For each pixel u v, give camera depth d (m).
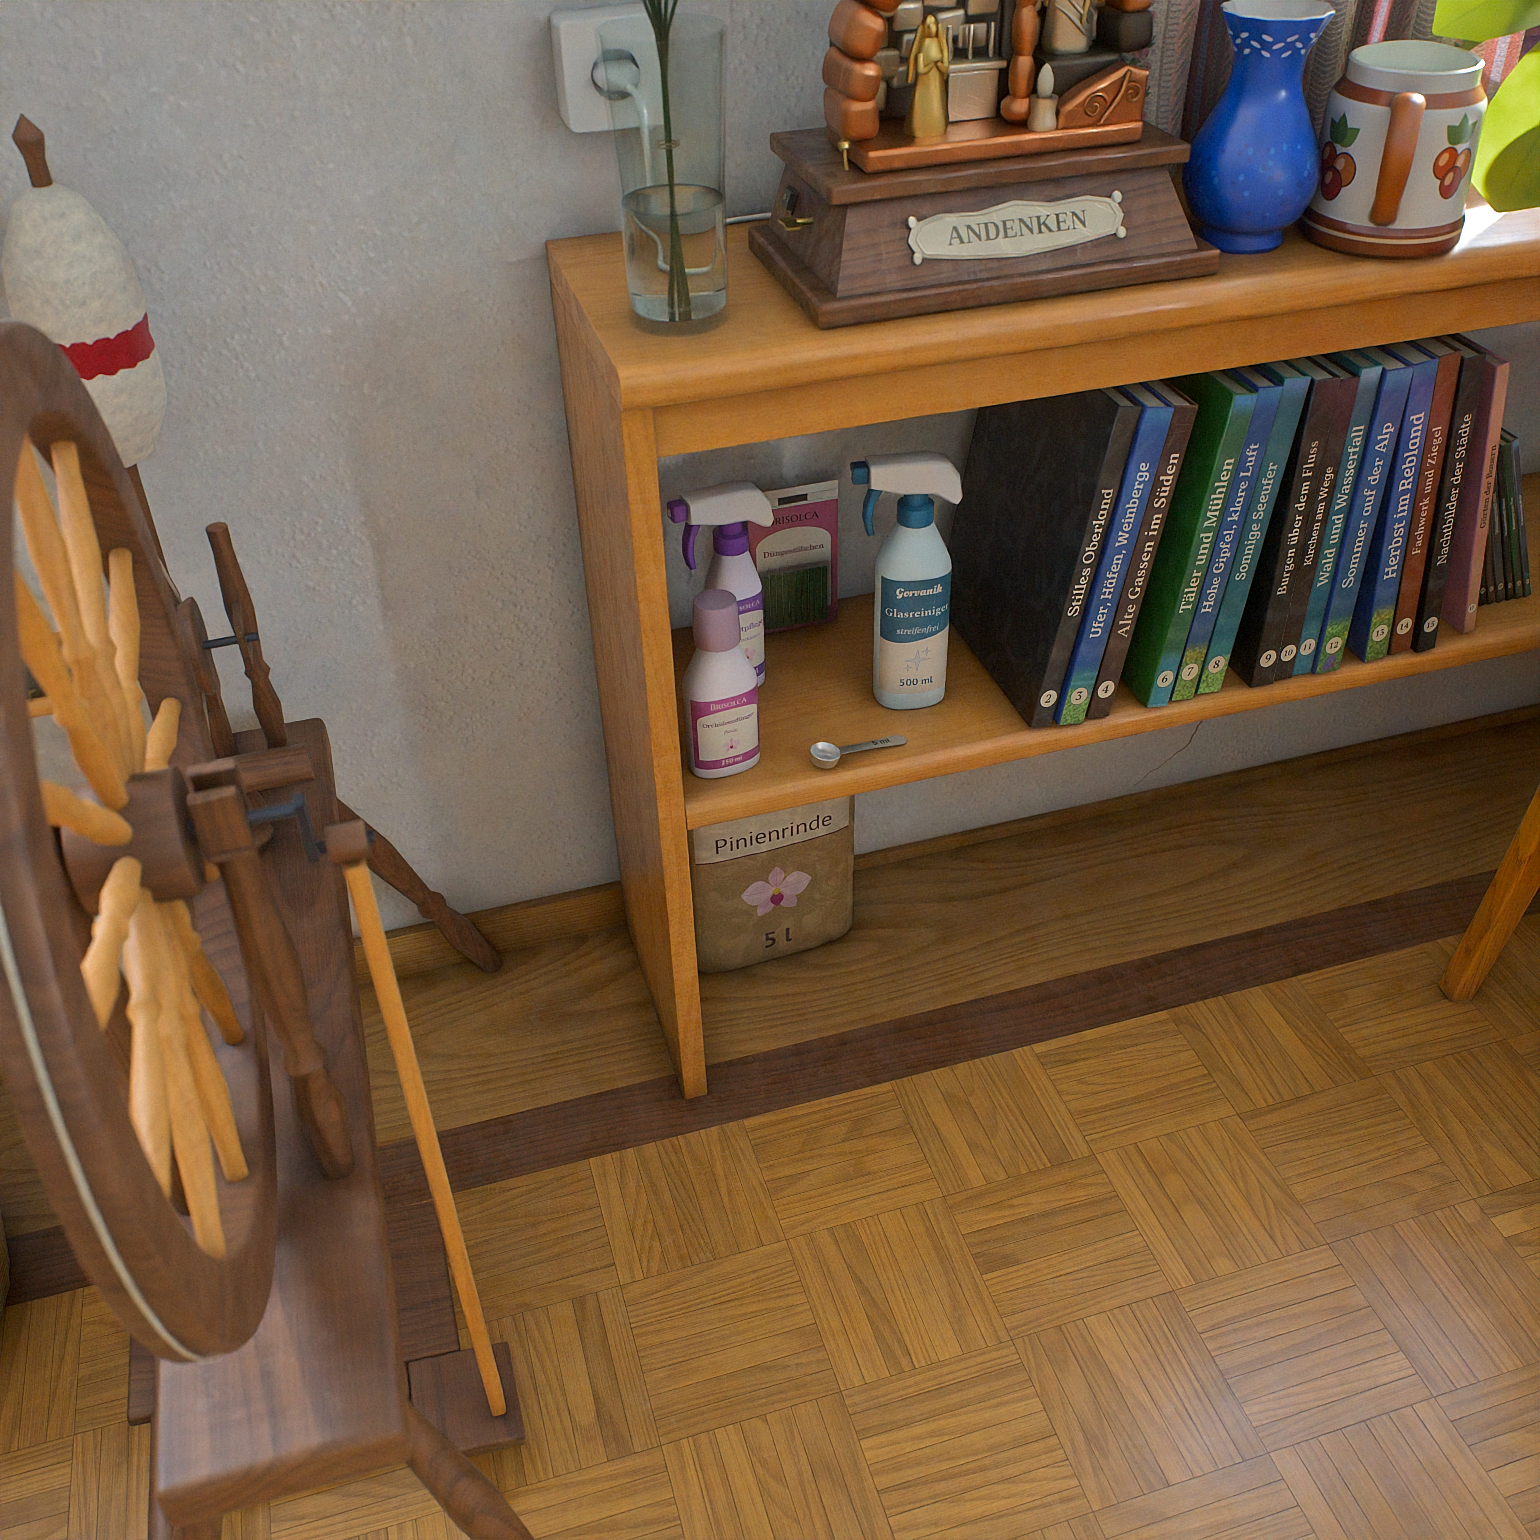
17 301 1.049
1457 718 1.989
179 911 0.851
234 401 1.274
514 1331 1.339
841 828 1.618
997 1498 1.210
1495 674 1.959
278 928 0.854
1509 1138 1.476
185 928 0.864
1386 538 1.370
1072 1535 1.185
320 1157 0.972
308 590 1.397
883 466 1.273
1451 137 1.126
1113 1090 1.538
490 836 1.631
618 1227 1.423
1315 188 1.165
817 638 1.520
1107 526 1.271
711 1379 1.298
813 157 1.124
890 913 1.754
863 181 1.074
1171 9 1.155
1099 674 1.366
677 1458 1.243
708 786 1.334
